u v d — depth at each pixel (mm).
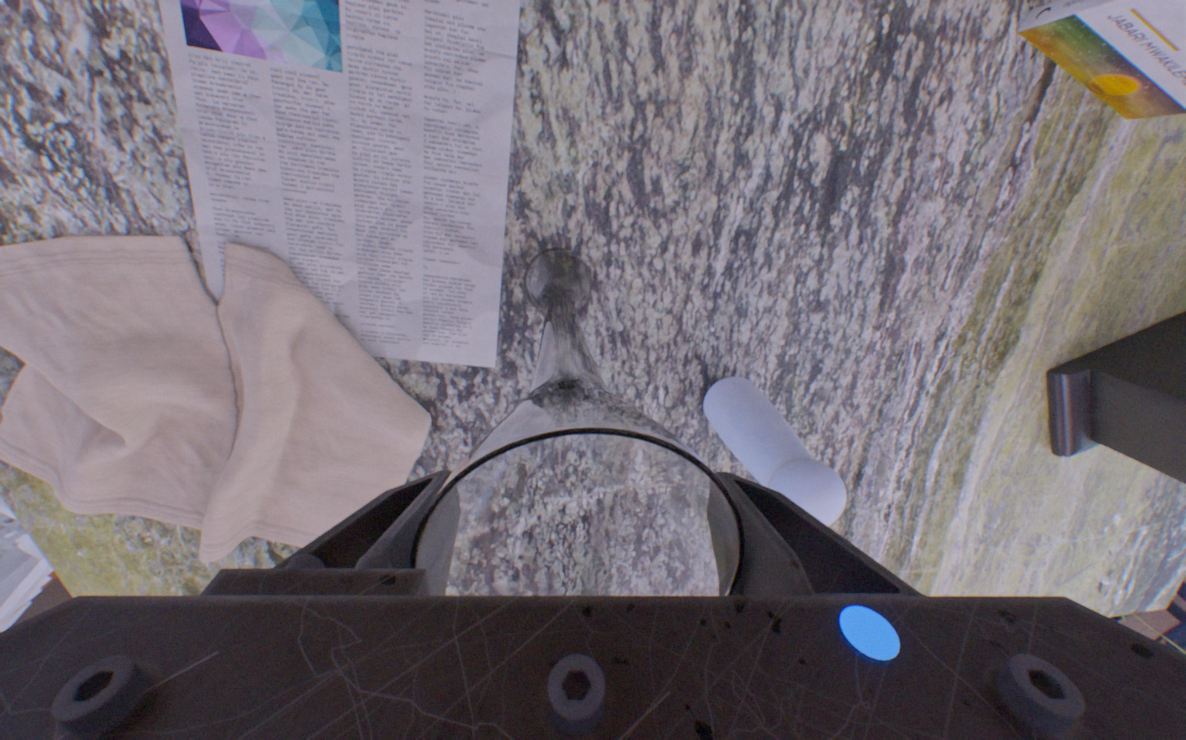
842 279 369
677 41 296
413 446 377
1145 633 1569
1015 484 475
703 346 380
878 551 492
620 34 291
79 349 303
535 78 296
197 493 381
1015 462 463
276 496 388
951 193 351
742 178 332
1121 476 485
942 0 302
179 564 411
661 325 369
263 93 284
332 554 89
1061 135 343
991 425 442
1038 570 530
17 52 266
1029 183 354
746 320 375
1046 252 378
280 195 307
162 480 373
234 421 357
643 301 360
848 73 313
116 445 331
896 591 80
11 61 267
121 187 296
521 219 328
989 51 316
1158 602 576
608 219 334
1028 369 421
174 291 319
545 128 307
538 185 320
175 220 307
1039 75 325
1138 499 501
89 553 397
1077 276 389
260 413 329
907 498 467
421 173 310
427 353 359
